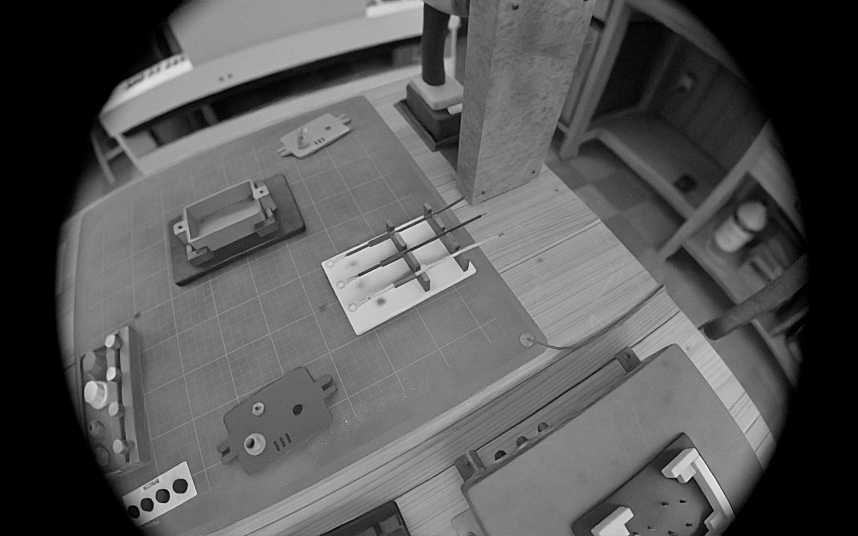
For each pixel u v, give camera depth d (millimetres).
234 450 280
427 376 320
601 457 238
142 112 912
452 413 306
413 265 347
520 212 422
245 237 388
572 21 265
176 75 887
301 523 261
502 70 277
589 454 239
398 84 563
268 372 321
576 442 243
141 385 308
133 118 908
